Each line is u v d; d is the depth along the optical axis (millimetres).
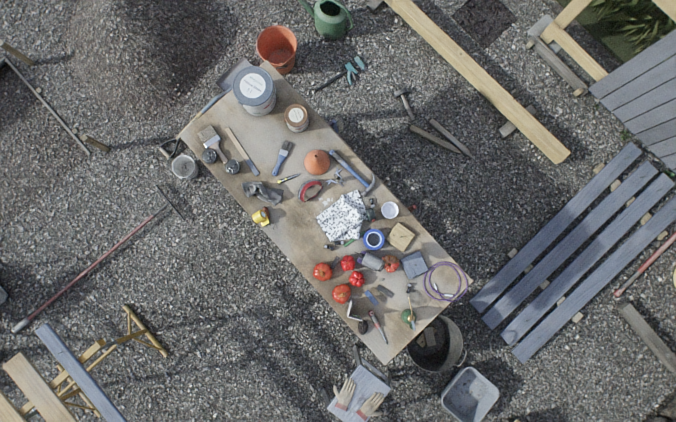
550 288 3036
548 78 3281
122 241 3078
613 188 3137
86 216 3159
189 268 3113
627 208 3100
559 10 3359
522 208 3169
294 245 2337
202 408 3007
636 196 3178
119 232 3146
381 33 3317
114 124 3234
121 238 3136
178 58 3137
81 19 3109
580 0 2802
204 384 3027
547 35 3225
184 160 3149
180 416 3002
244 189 2358
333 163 2388
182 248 3127
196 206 3168
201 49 3236
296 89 3269
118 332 3065
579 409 3007
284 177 2379
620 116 3153
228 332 3067
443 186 3186
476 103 3258
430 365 2856
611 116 3245
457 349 2829
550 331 3003
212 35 3283
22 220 3146
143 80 3102
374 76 3277
